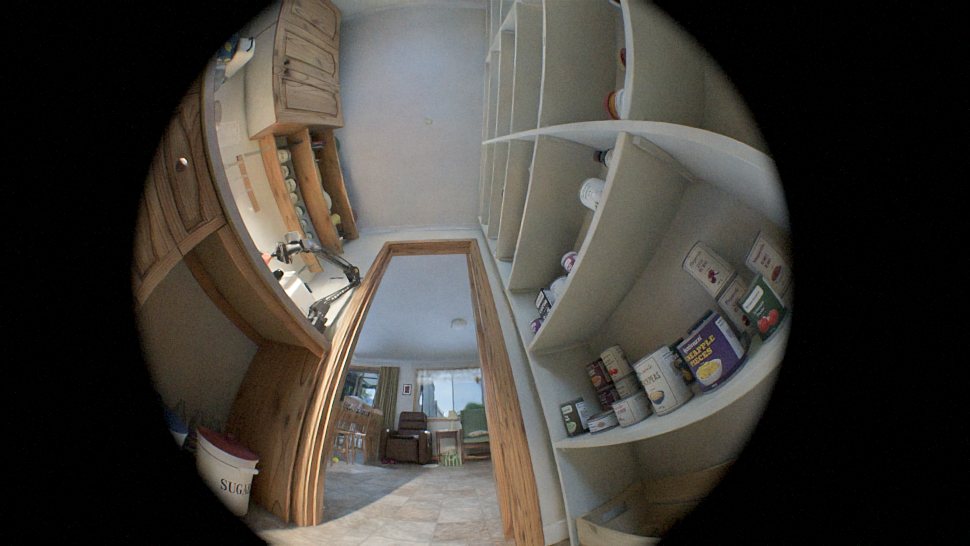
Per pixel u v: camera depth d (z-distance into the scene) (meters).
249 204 0.572
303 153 0.827
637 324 0.392
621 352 0.396
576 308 0.448
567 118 0.391
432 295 2.670
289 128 0.599
